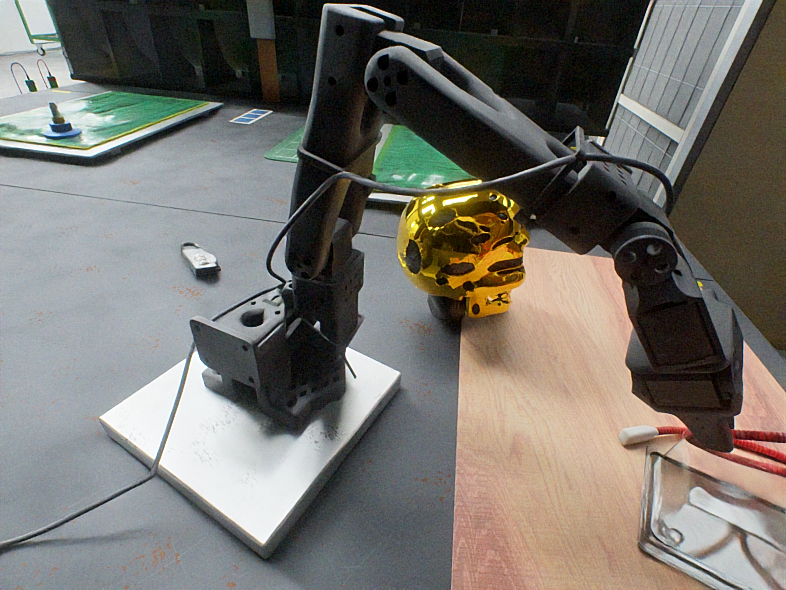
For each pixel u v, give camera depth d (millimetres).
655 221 186
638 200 178
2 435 291
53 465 276
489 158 178
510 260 361
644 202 195
